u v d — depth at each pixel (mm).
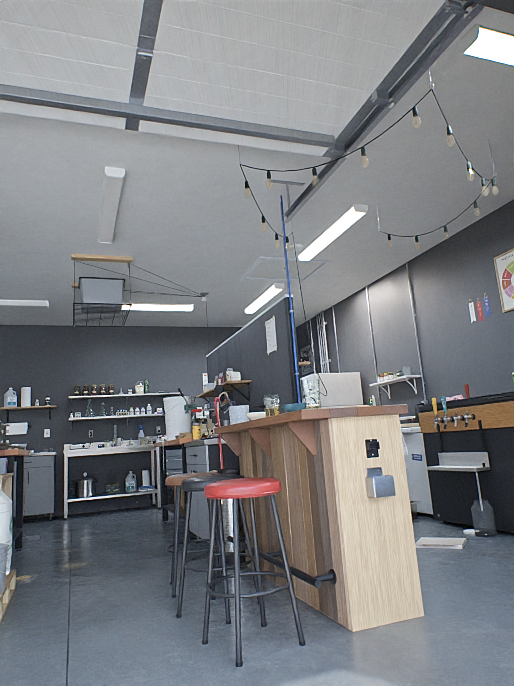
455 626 2105
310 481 2476
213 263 5664
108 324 7962
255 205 4364
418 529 4269
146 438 7470
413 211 4715
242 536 3341
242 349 5099
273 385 4307
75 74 2347
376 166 3878
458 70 2907
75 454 6948
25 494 6714
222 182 3944
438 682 1647
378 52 2362
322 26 2191
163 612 2573
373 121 2780
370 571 2212
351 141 3056
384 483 2245
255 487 2052
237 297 7030
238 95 2570
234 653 1999
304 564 2540
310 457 2476
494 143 3684
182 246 5127
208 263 5653
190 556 3870
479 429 3987
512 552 3261
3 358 7438
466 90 3084
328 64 2411
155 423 7972
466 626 2097
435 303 5614
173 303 7089
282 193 4189
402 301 6178
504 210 4713
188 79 2435
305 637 2107
